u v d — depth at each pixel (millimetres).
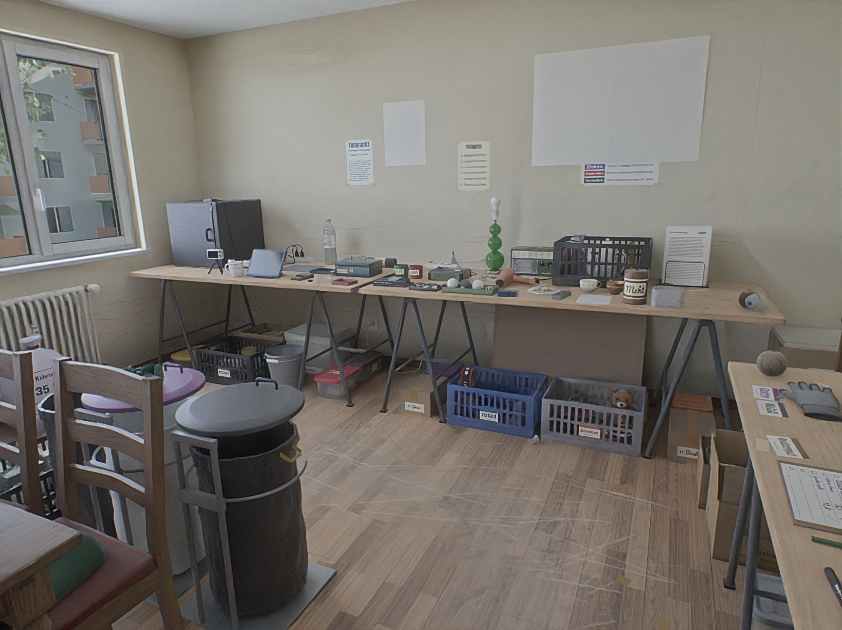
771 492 1033
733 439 2094
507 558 1978
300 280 3305
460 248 3634
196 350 3767
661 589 1813
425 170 3610
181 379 1887
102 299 3741
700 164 2949
